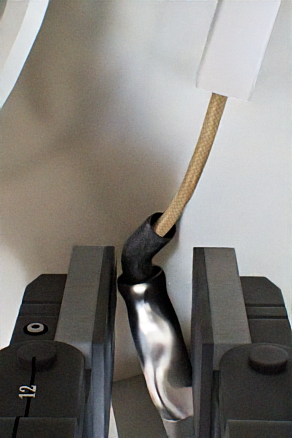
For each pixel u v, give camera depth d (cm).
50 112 16.9
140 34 16.6
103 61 16.7
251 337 14.6
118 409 18.3
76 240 18.0
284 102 17.5
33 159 17.2
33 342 13.4
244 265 18.7
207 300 14.8
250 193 18.1
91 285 15.3
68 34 16.4
